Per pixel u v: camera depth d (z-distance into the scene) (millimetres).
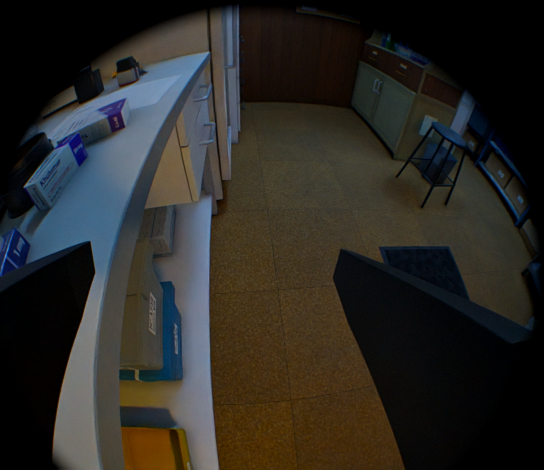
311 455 825
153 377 612
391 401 51
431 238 1378
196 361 849
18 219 192
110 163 225
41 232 179
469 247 1371
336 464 799
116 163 224
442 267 1267
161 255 1038
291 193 1491
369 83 1714
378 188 1570
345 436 861
